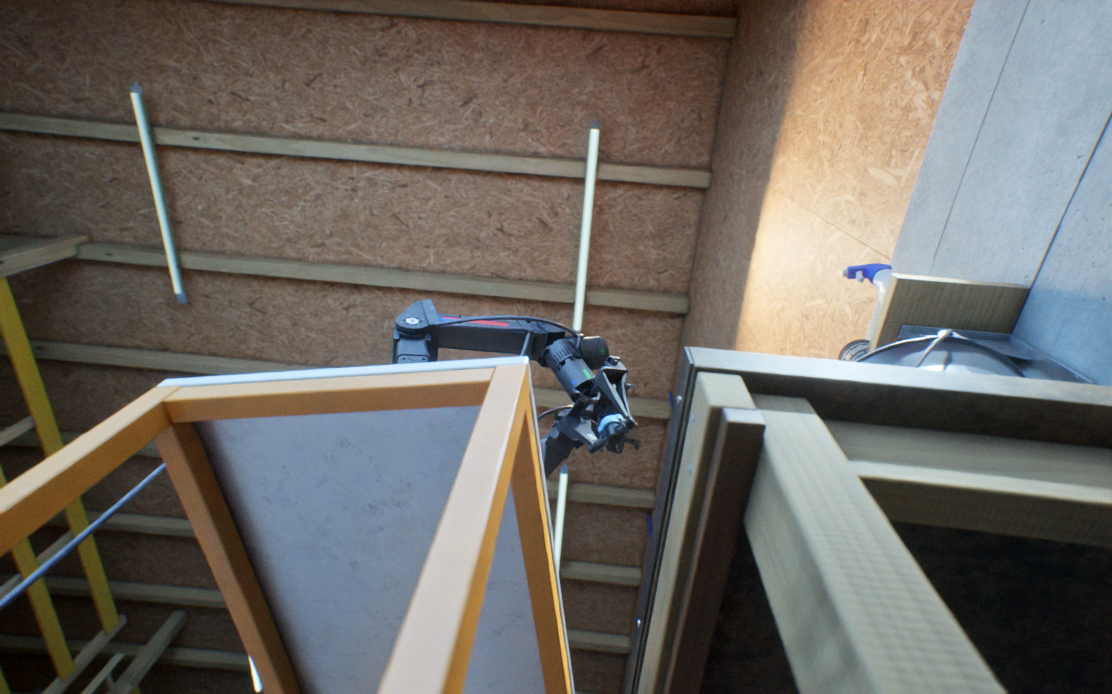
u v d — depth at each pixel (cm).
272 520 65.5
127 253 420.2
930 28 138.2
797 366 50.1
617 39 351.5
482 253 412.2
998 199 96.3
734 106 324.5
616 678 577.4
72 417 498.6
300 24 361.9
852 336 161.9
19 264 381.7
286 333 450.3
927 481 42.5
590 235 401.0
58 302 454.7
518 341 104.1
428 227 407.6
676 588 51.2
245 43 368.8
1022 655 58.6
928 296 89.5
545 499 61.4
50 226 429.6
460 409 57.6
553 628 64.8
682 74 356.4
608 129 372.6
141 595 562.8
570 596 538.0
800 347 198.6
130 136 386.1
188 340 459.6
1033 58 92.3
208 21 365.5
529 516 58.7
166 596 561.1
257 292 438.1
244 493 64.2
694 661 51.8
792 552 35.2
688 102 362.5
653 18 335.0
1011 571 54.7
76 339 467.0
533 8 337.7
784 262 222.0
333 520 64.8
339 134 386.8
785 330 214.5
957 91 110.0
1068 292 81.6
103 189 415.0
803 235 205.0
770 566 38.6
